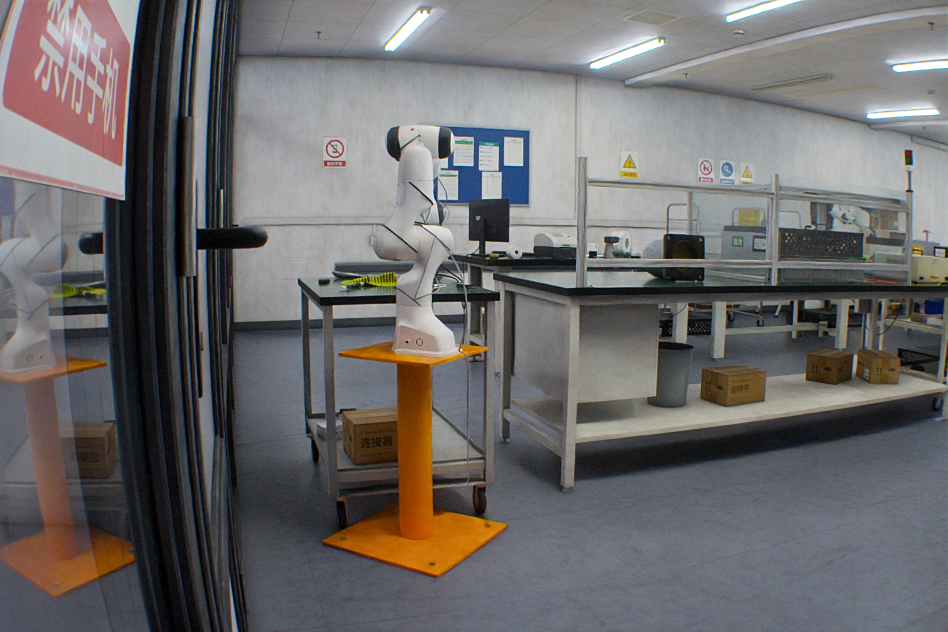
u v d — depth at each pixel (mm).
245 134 6691
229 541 1388
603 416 3164
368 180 7170
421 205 2218
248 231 587
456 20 5631
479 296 2473
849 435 3568
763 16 4986
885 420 3832
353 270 7215
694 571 2153
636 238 8276
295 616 1853
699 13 5113
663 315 5880
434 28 5882
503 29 5913
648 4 4997
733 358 5809
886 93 7113
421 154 2196
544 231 7881
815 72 6662
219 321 1402
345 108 6986
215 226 1313
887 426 3706
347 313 7283
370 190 7191
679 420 3094
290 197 6931
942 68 5439
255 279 6924
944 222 10253
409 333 2259
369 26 5762
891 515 2473
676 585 2067
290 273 7035
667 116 8210
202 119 1065
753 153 8697
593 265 2741
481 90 7428
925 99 7000
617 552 2310
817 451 3322
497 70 7454
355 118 7035
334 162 7026
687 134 8333
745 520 2537
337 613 1888
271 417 3874
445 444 2807
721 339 5659
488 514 2633
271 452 3275
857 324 6336
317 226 7062
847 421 3843
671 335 5613
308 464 3131
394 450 2581
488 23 5723
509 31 5978
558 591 2050
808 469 3068
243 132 6682
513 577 2139
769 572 2112
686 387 3336
